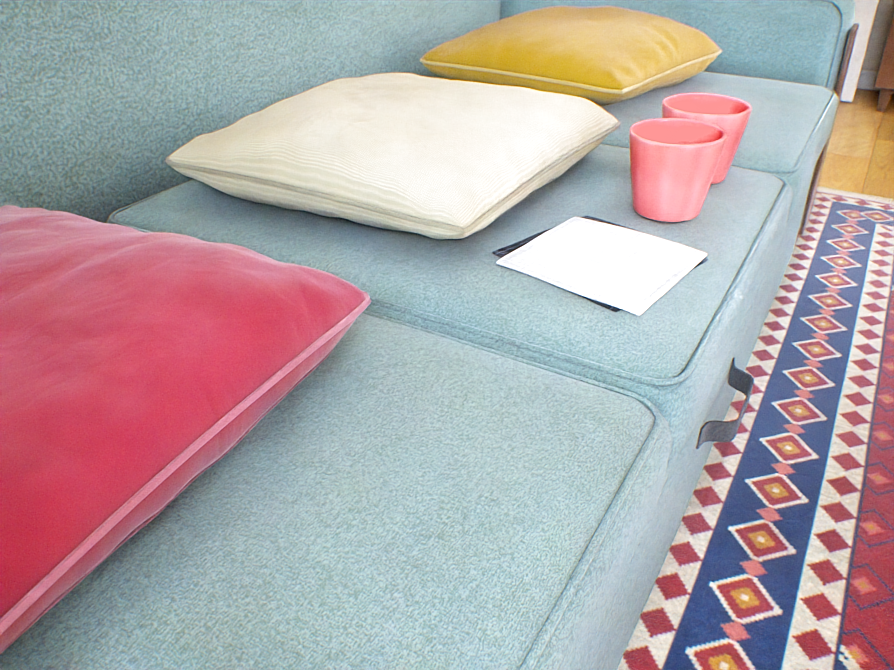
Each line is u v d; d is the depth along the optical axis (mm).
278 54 1126
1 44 772
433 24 1474
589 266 735
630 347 625
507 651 382
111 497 377
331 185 763
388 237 804
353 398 552
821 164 1563
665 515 764
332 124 794
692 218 835
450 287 714
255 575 405
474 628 385
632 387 601
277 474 478
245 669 357
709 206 879
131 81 920
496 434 515
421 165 732
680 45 1299
